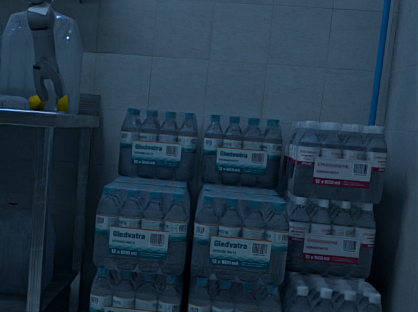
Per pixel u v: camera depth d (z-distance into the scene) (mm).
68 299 2516
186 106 2371
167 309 1831
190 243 2435
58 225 2482
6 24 2405
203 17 2324
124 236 1814
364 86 2294
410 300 1850
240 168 2157
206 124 2372
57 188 2464
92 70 2392
